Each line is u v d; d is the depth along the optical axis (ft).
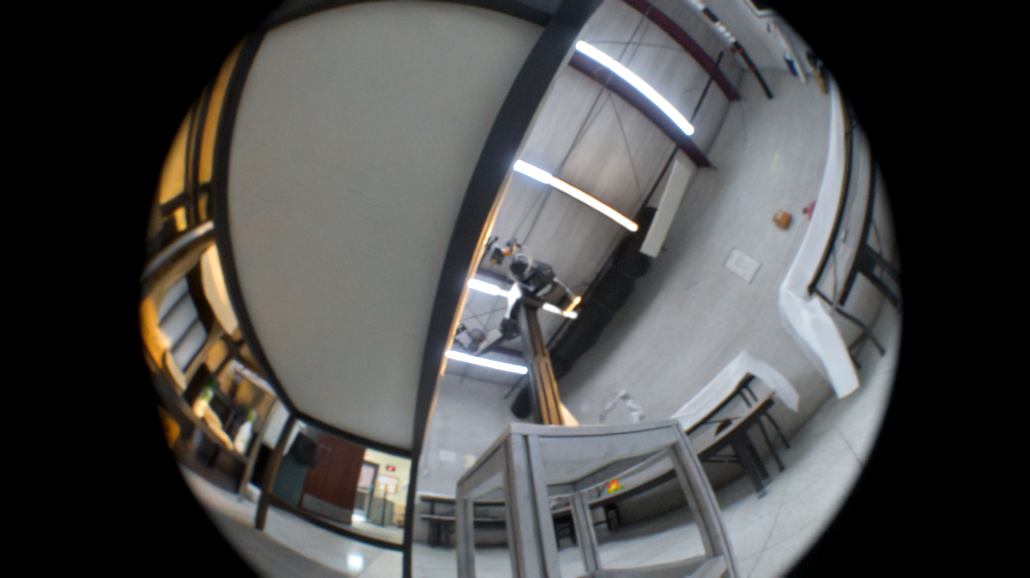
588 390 11.769
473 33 0.520
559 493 1.641
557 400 1.834
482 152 0.773
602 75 5.227
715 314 6.155
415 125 0.758
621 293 9.189
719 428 4.017
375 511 9.509
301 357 1.463
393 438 2.437
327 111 0.582
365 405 1.923
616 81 5.206
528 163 7.187
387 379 1.677
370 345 1.443
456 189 0.964
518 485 0.621
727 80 3.871
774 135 3.227
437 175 0.913
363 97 0.607
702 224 7.329
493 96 0.734
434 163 0.878
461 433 11.888
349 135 0.701
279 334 1.286
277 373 1.591
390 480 16.803
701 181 7.444
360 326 1.338
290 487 2.252
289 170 0.681
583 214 9.092
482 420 13.284
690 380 6.387
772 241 4.158
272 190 0.698
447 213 1.023
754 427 3.431
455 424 12.231
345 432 2.351
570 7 0.337
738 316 5.222
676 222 8.826
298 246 0.944
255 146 0.477
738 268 5.497
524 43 0.578
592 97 6.020
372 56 0.480
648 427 1.072
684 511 3.269
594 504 3.797
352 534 1.189
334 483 5.246
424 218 1.019
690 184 8.079
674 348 7.552
